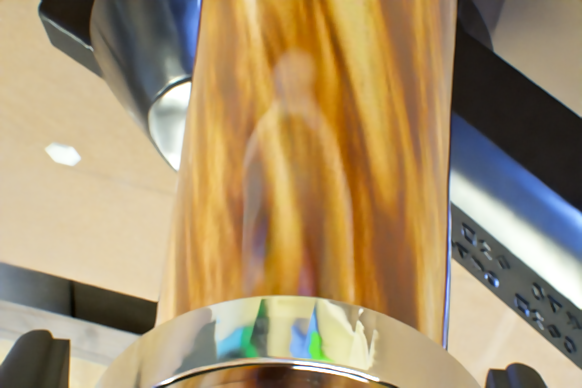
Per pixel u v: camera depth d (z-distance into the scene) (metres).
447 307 0.133
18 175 0.399
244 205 0.130
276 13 0.156
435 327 0.127
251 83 0.146
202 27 0.169
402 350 0.110
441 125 0.152
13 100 0.374
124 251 0.416
